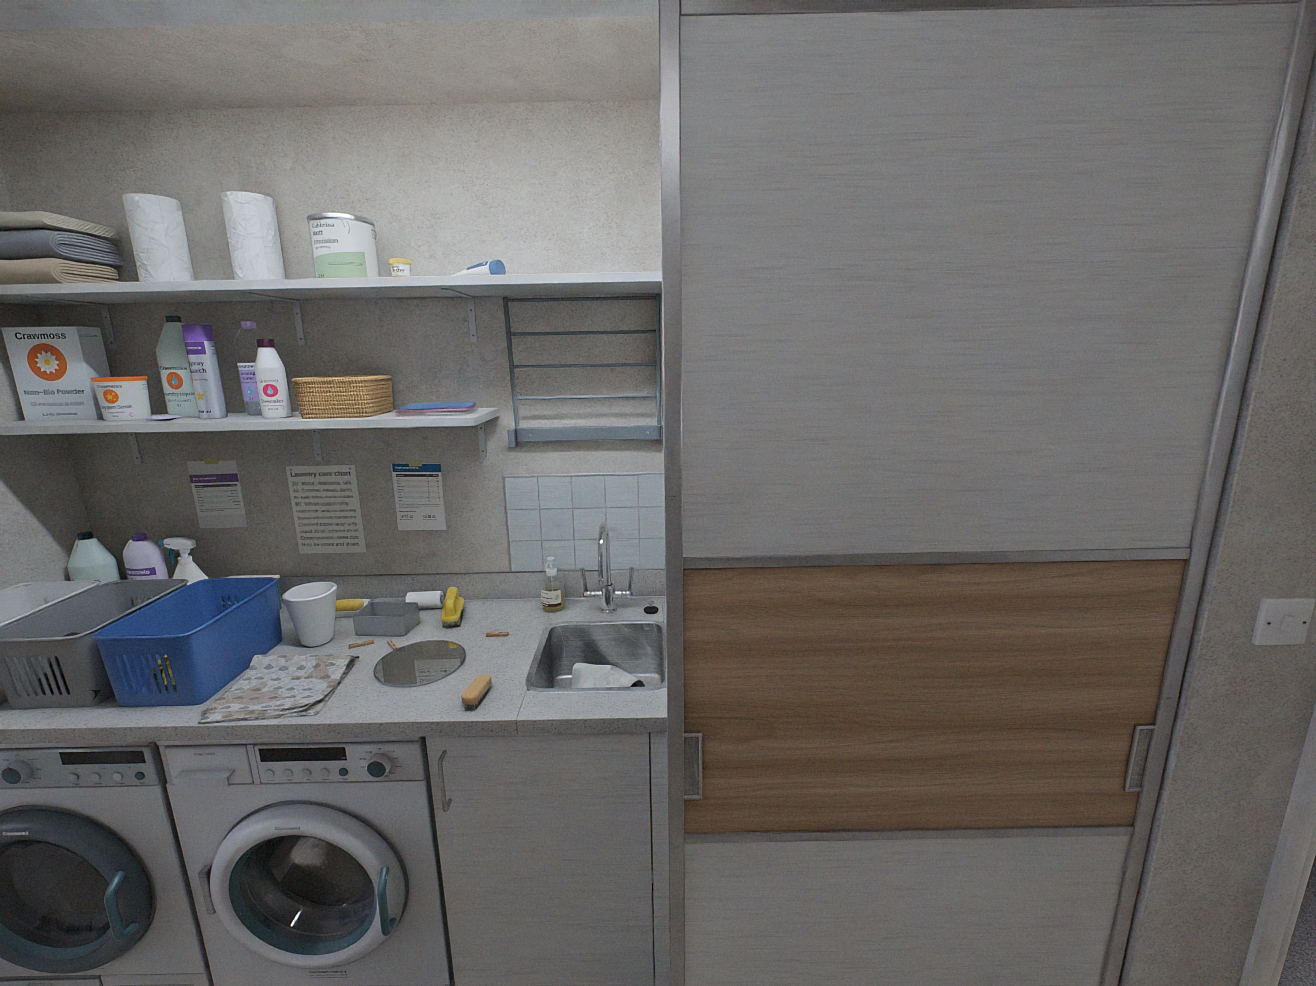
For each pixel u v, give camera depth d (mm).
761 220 860
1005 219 861
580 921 1402
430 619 1713
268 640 1537
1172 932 1139
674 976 1173
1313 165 830
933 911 1147
